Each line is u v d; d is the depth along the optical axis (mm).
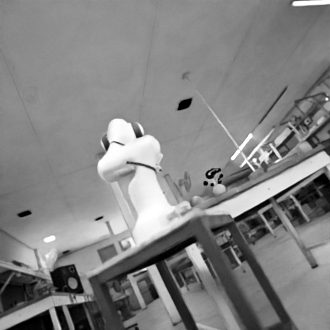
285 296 1566
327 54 3900
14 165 2662
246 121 4783
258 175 1363
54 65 1874
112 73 2241
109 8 1682
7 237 4010
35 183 3179
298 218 5144
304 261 2133
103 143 1188
